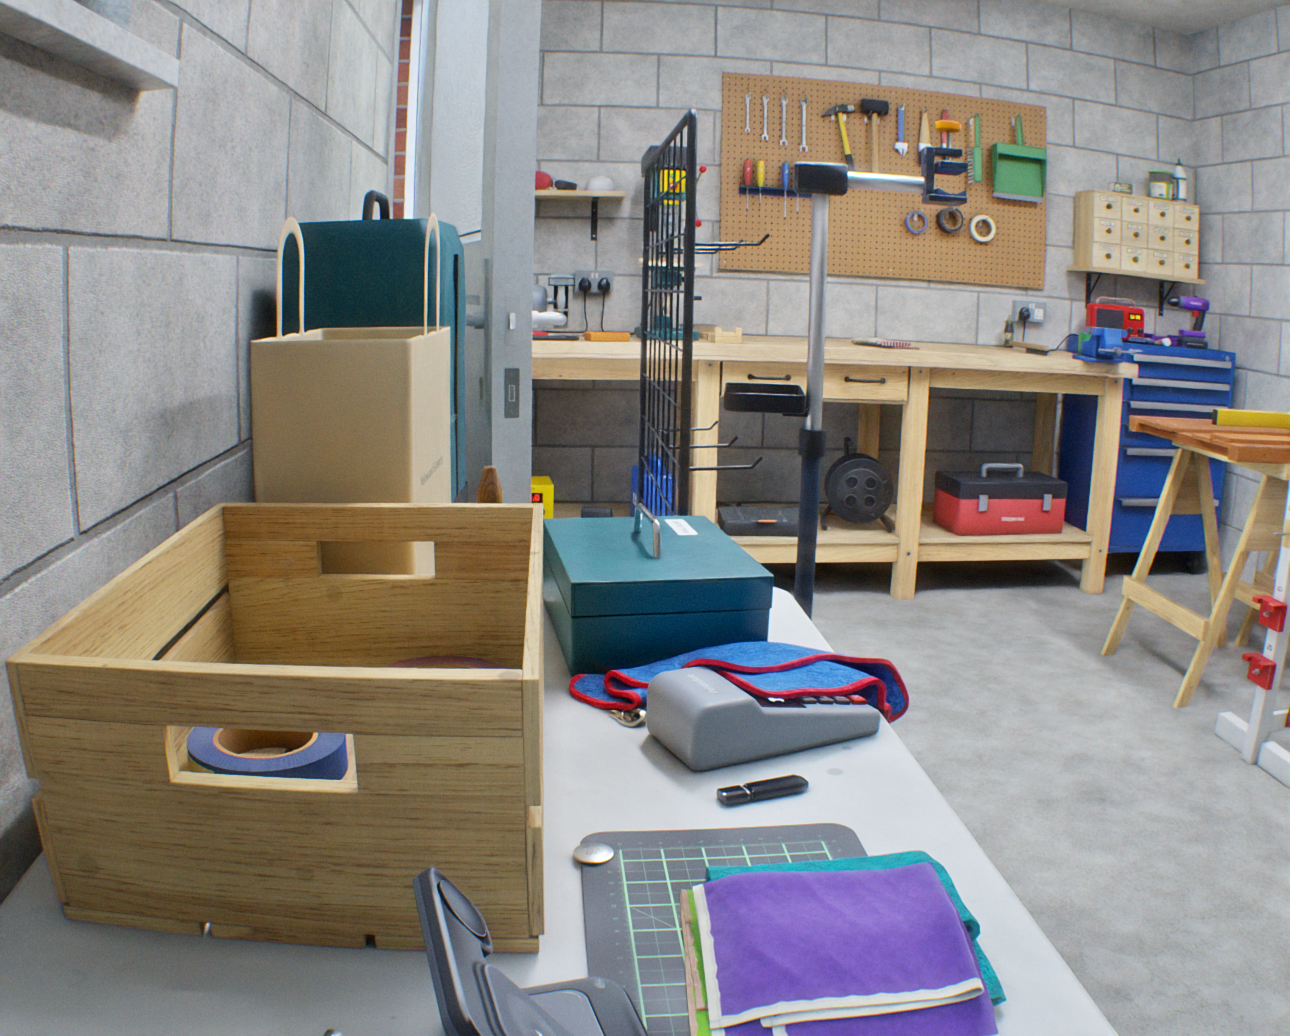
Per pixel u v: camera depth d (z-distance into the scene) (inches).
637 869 23.65
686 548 40.19
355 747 19.04
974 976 17.76
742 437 165.13
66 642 20.62
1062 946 63.59
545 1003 17.87
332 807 19.27
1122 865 73.50
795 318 161.95
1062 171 160.38
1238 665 116.80
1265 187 140.98
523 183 56.50
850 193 157.56
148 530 33.38
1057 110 158.12
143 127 30.55
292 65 49.35
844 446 152.15
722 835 25.33
